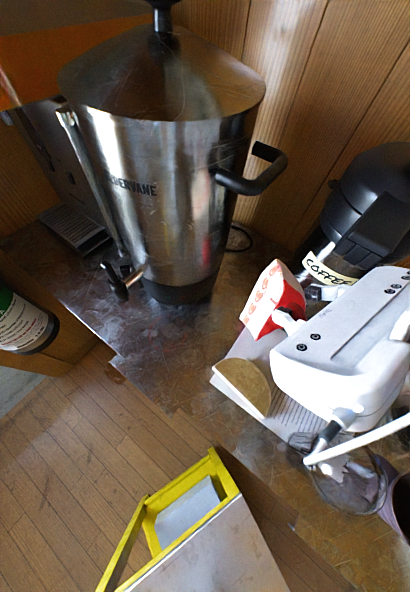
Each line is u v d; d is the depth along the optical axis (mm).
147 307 523
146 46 181
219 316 522
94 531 941
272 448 394
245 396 408
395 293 196
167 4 175
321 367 147
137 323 500
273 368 174
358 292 211
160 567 442
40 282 540
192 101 175
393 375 130
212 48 201
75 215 595
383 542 340
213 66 190
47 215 589
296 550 948
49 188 645
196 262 354
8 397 1178
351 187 279
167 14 184
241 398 427
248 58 407
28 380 1226
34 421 1130
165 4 175
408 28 286
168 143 186
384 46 307
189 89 177
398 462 394
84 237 557
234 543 465
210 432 401
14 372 1243
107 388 1229
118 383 1246
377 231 237
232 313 528
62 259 580
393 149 269
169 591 426
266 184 215
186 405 421
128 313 512
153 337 486
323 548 367
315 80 374
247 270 598
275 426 411
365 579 352
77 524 949
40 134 433
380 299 194
